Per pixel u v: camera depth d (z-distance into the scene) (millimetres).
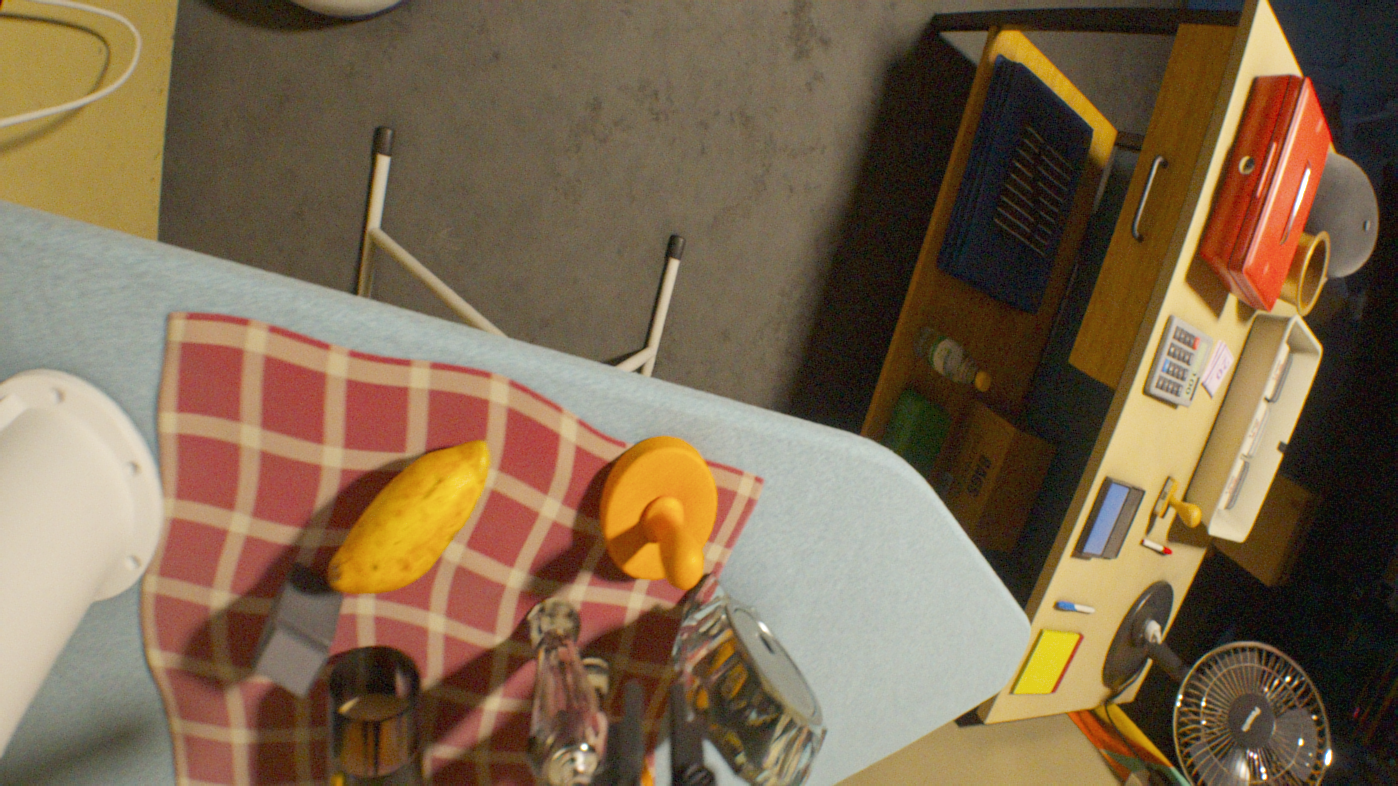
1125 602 1032
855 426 1665
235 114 920
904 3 1313
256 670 319
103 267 269
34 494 229
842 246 1463
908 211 1501
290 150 975
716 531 479
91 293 270
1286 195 698
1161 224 805
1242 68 700
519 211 1165
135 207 789
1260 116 706
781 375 1519
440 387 363
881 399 1379
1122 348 844
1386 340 3489
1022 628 713
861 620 584
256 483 337
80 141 616
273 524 348
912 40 1351
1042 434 1530
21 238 246
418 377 356
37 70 505
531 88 1099
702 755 211
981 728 1022
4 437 236
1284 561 2097
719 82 1225
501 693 454
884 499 540
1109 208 1421
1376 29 1115
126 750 352
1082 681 1066
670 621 492
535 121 1121
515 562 422
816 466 497
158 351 293
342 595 376
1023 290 1356
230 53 887
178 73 862
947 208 1275
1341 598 3993
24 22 466
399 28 982
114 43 645
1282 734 819
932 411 1350
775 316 1457
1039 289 1374
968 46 1409
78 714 330
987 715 958
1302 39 1317
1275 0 1365
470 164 1103
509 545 416
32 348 263
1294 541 2080
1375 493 3871
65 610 235
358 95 991
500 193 1140
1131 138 1362
